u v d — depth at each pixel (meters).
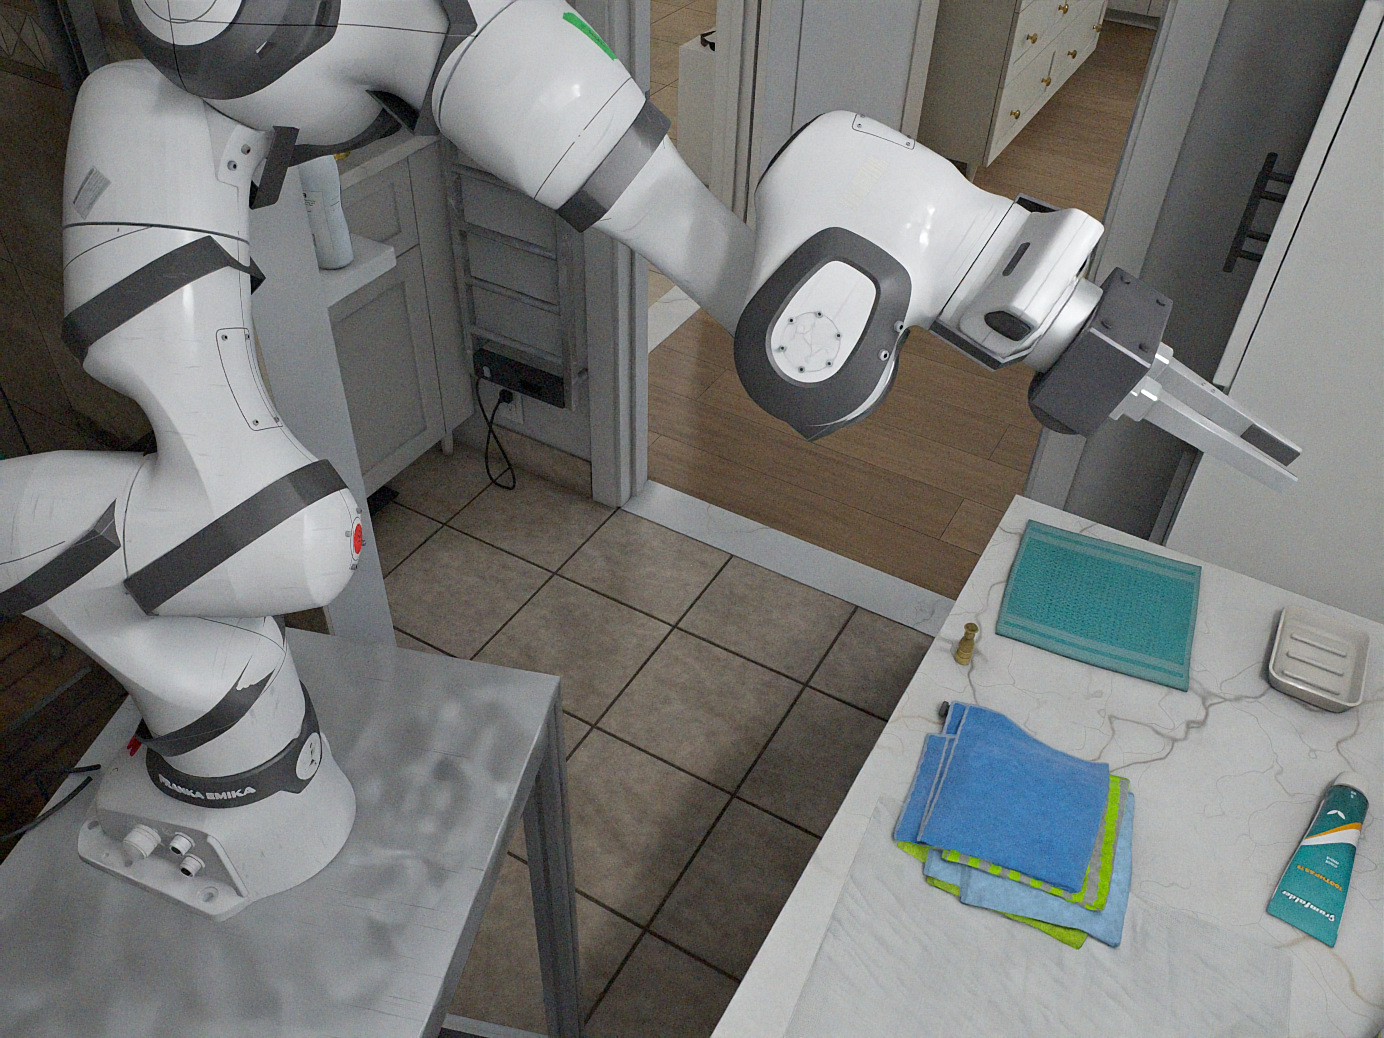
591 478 2.721
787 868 2.021
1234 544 1.351
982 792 1.026
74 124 0.700
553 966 1.436
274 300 1.443
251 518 0.706
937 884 0.988
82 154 0.691
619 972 1.867
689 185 0.754
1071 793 1.028
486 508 2.717
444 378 2.640
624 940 1.907
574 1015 1.508
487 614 2.457
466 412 2.768
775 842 2.060
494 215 2.399
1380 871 1.020
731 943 1.911
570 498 2.756
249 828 0.880
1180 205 1.693
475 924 0.953
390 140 2.223
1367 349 1.150
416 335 2.493
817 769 2.184
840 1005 0.908
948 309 0.647
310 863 0.933
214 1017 0.849
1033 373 3.242
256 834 0.887
